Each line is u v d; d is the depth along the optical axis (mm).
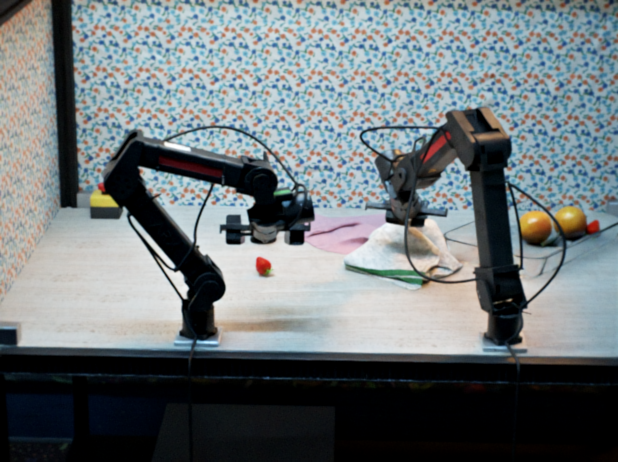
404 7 3487
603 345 2828
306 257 3295
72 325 2894
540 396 4185
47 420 4257
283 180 3630
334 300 3041
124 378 4181
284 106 3570
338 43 3518
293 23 3505
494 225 2770
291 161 3614
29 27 3226
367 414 4220
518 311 2783
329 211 3624
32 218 3295
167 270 3203
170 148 2687
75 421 3806
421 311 2987
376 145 3597
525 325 2921
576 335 2875
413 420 4221
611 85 3537
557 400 4187
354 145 3598
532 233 3338
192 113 3580
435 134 2842
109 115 3586
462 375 2764
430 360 2756
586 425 4209
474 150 2741
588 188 3621
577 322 2940
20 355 2764
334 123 3581
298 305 3012
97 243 3371
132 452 3725
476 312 2986
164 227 2730
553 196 3629
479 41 3509
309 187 3635
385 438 4242
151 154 2681
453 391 4165
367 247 3208
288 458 3179
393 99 3559
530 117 3567
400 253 3211
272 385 4175
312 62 3534
